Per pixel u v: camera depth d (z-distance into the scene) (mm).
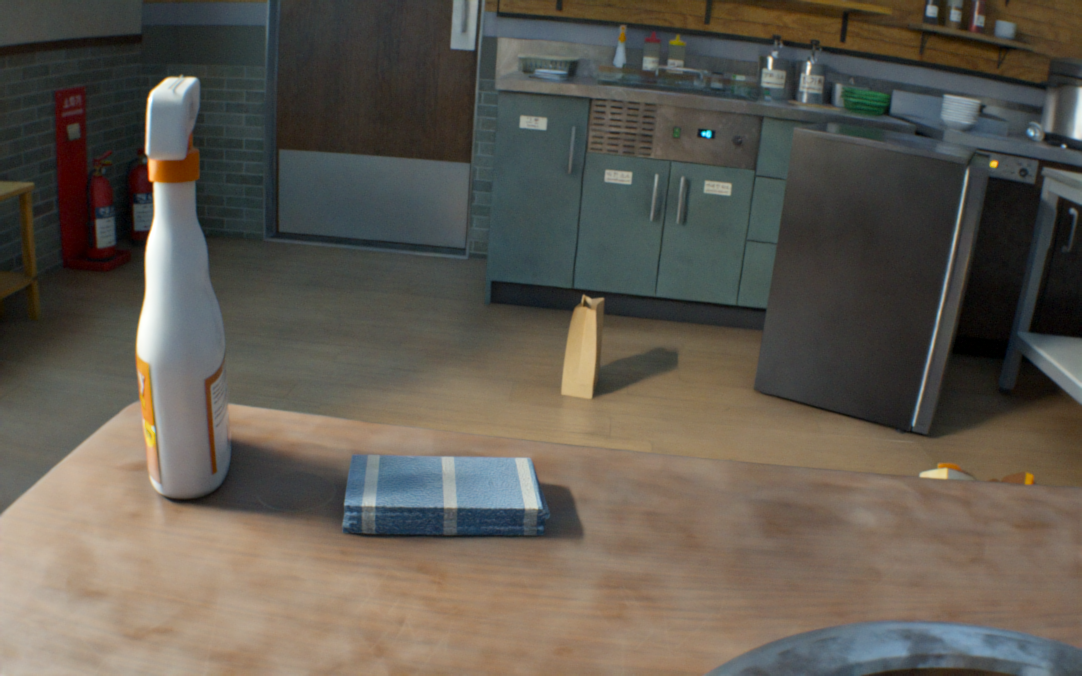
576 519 591
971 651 468
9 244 2959
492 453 672
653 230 3200
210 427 554
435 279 3619
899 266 2407
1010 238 3053
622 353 2983
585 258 3252
